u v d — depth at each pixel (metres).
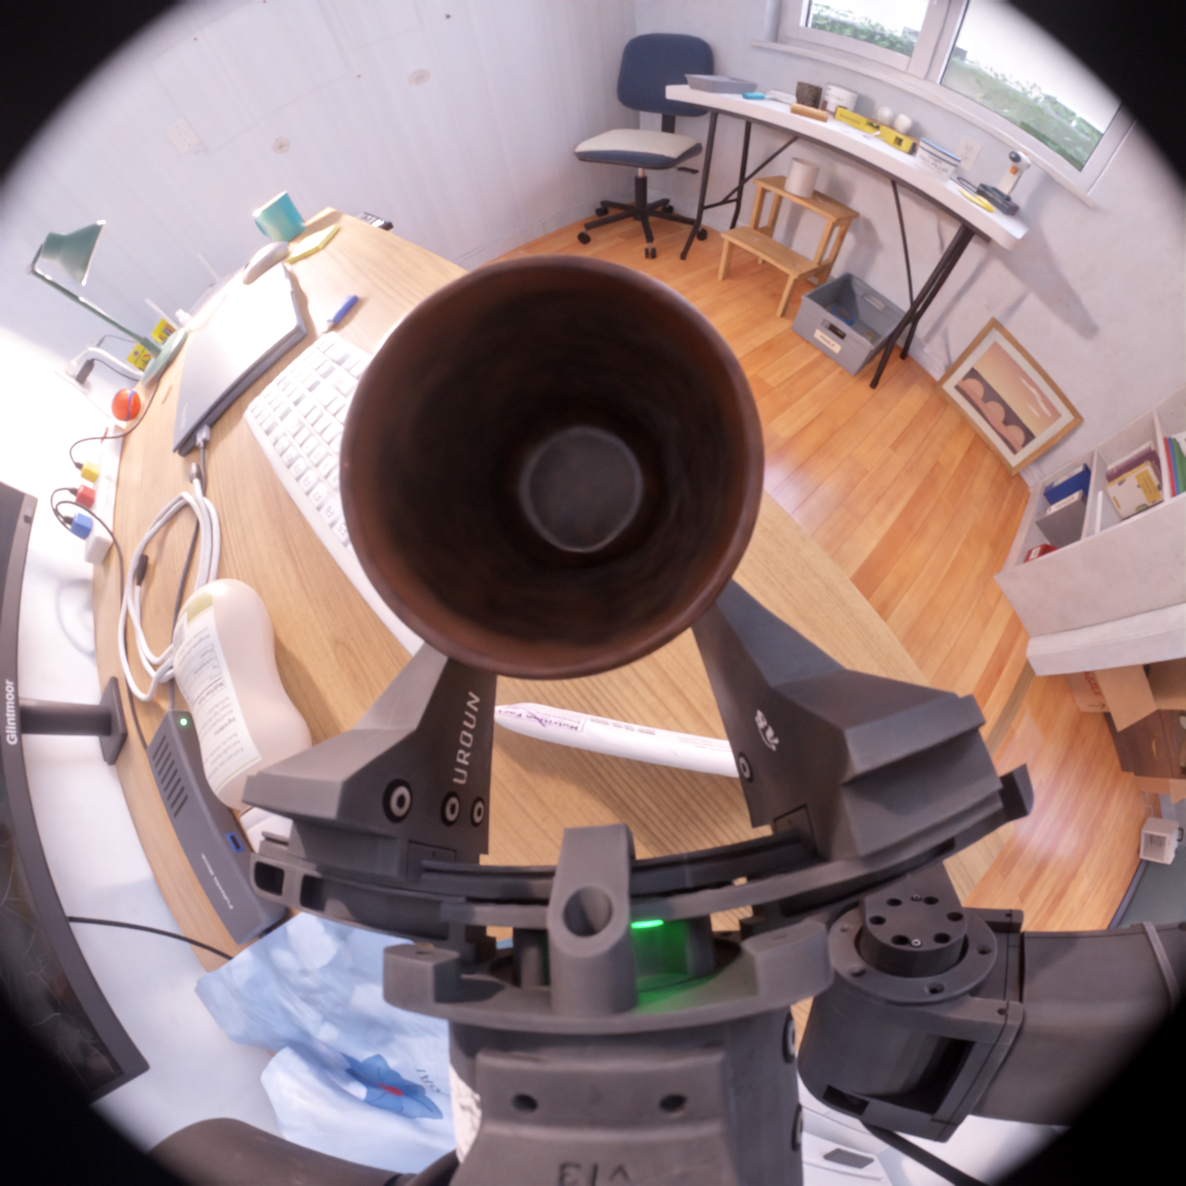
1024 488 0.918
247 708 0.160
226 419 0.289
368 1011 0.134
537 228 1.359
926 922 0.063
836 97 0.412
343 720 0.201
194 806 0.165
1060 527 0.705
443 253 1.223
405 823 0.058
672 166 0.899
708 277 1.241
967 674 0.810
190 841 0.158
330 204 0.746
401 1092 0.116
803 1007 0.131
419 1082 0.117
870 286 0.990
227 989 0.123
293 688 0.209
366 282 0.317
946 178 0.350
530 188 1.152
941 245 0.652
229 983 0.125
